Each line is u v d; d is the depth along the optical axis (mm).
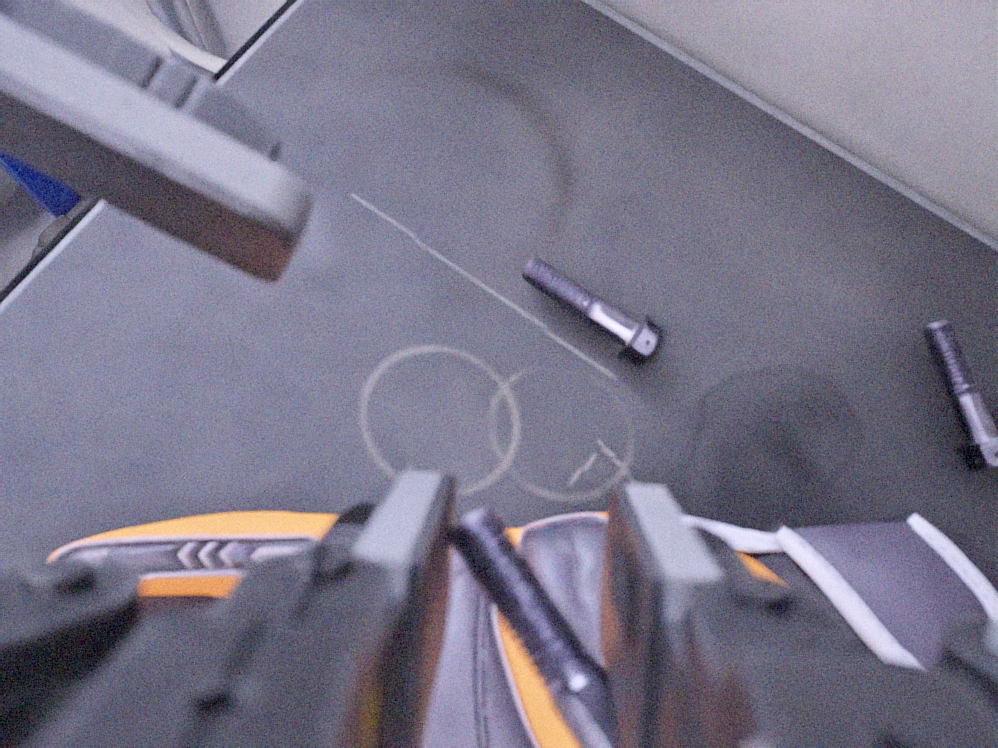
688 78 271
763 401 240
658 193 258
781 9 247
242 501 223
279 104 260
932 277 255
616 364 240
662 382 240
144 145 87
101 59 91
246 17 461
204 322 237
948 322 250
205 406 230
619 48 273
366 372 236
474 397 235
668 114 267
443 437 231
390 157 257
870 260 255
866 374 244
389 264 246
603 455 232
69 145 92
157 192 94
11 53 85
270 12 440
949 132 247
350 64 266
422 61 268
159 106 88
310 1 272
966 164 253
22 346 232
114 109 87
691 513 229
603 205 256
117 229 244
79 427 226
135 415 228
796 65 261
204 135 89
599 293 247
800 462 234
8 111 89
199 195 90
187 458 226
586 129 263
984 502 234
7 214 1107
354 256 246
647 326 231
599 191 257
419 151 258
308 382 234
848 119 266
